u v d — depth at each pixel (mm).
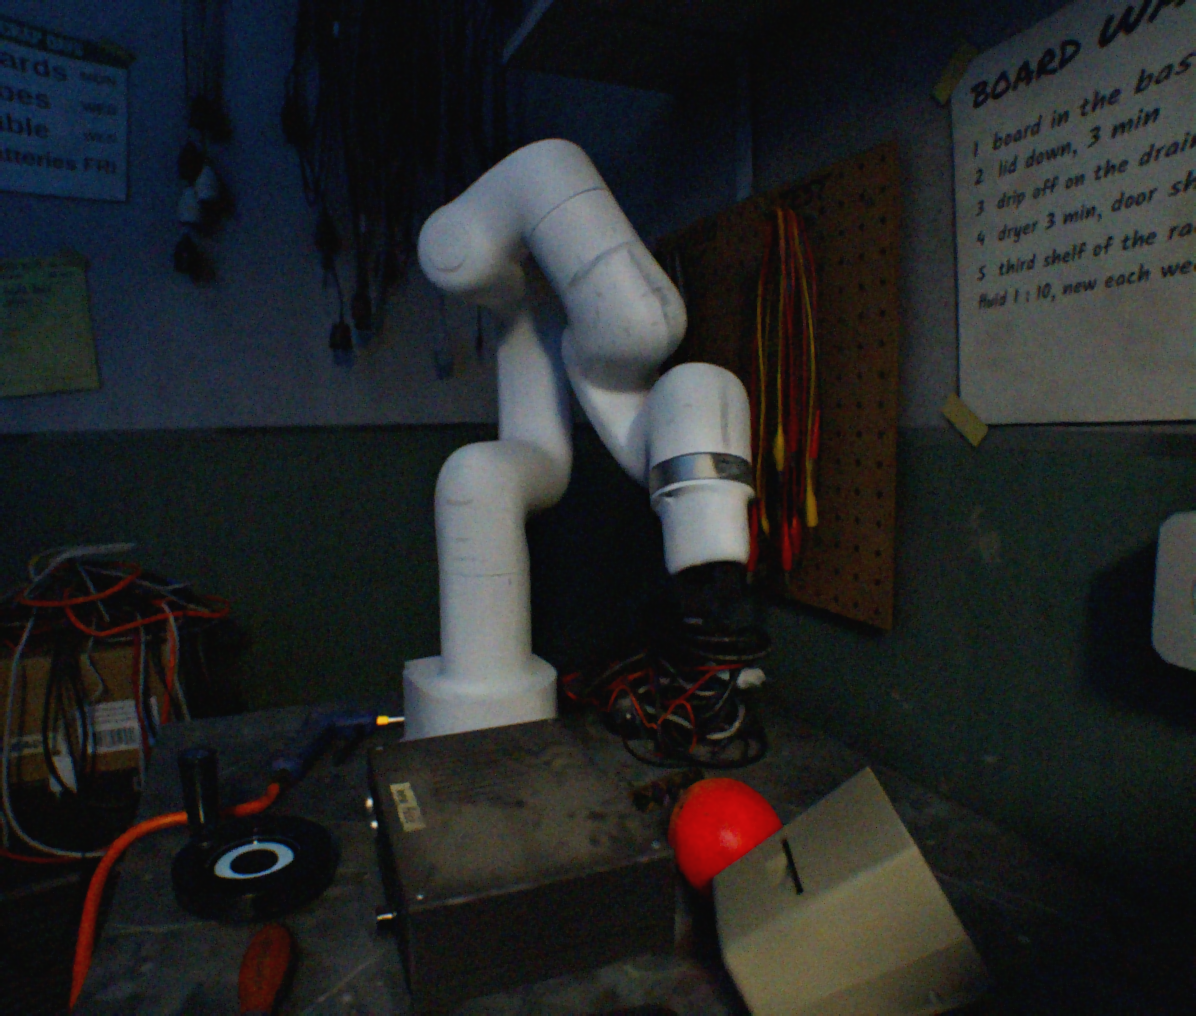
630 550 1118
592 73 870
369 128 1346
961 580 596
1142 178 451
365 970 427
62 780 930
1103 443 485
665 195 981
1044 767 533
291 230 1310
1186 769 449
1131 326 462
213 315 1273
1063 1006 395
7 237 1146
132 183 1207
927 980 336
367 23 1294
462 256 623
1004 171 537
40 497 1191
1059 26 493
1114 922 457
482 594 650
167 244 1236
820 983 341
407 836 451
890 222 623
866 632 694
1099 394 484
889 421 636
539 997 407
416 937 385
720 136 863
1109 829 491
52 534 1202
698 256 885
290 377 1329
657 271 592
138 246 1219
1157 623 419
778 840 407
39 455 1186
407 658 1447
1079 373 496
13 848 949
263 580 1337
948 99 579
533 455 706
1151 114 447
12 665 904
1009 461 552
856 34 662
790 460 701
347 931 462
